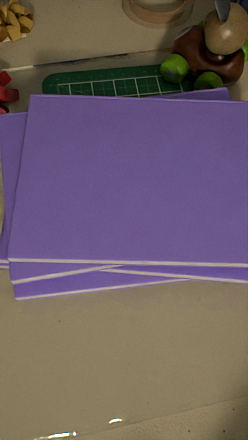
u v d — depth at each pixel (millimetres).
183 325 375
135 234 348
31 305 378
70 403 344
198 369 359
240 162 384
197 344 368
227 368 360
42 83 491
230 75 476
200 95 430
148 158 382
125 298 384
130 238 346
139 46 529
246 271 357
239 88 503
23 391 346
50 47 523
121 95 487
